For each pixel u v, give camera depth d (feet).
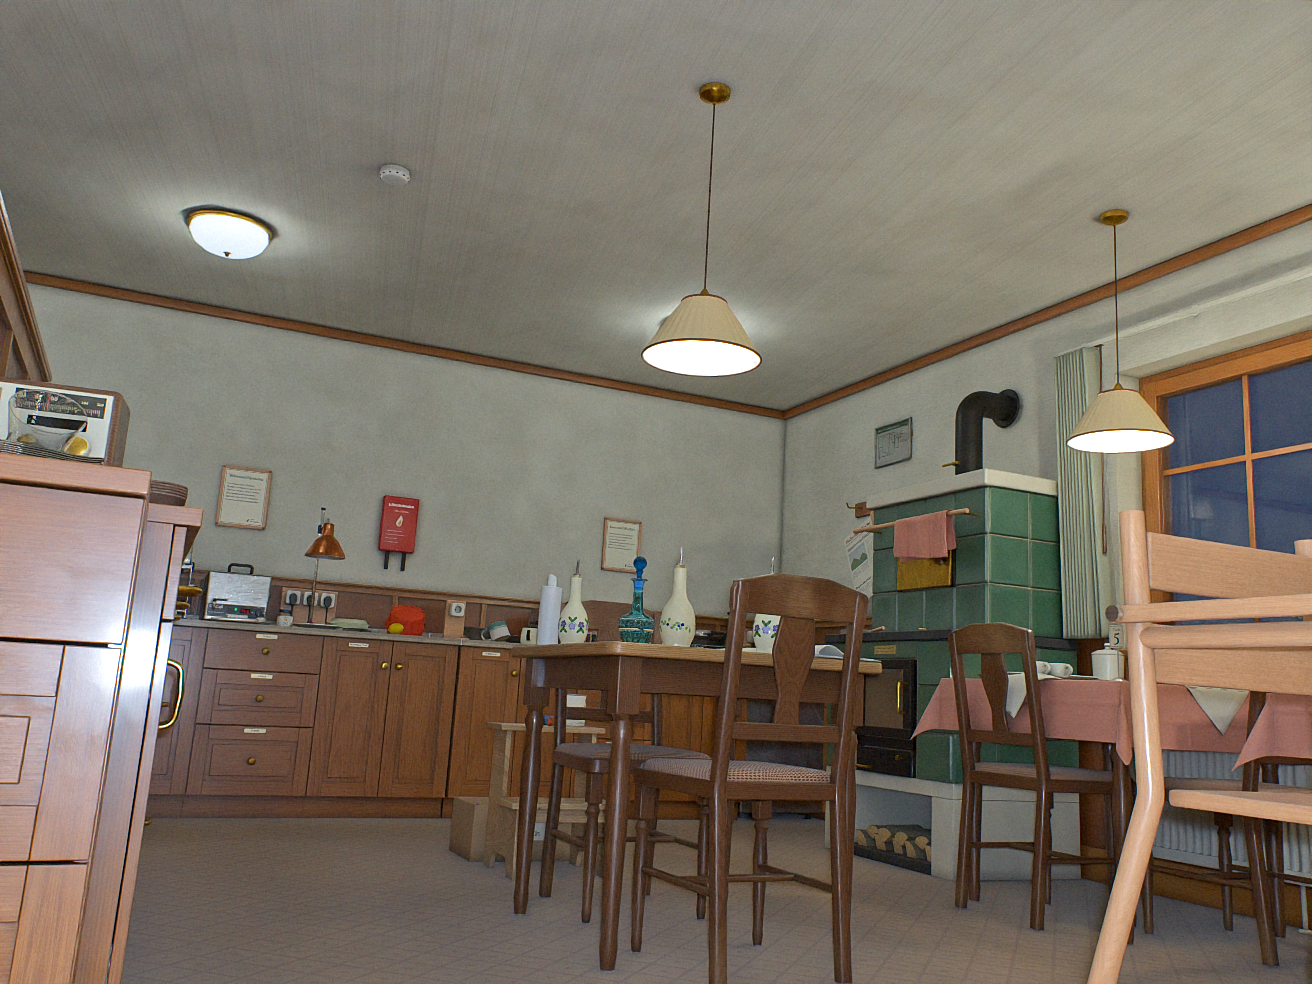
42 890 4.071
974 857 12.518
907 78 10.945
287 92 11.878
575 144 12.624
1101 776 11.630
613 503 21.659
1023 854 14.418
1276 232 13.513
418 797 17.251
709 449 22.771
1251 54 10.279
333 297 18.146
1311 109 11.129
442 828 16.141
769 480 23.279
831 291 16.636
